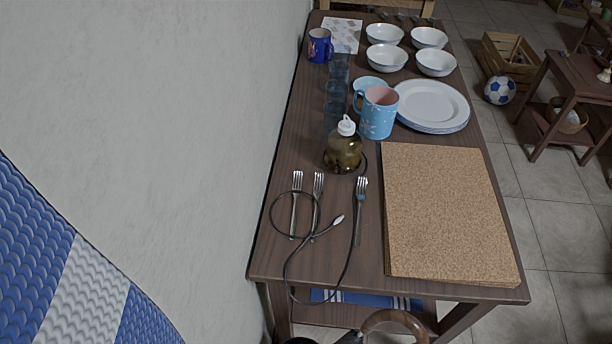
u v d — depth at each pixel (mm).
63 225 94
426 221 772
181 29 324
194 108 377
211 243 478
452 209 795
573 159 2054
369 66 1218
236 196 588
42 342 71
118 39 229
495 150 2088
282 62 943
